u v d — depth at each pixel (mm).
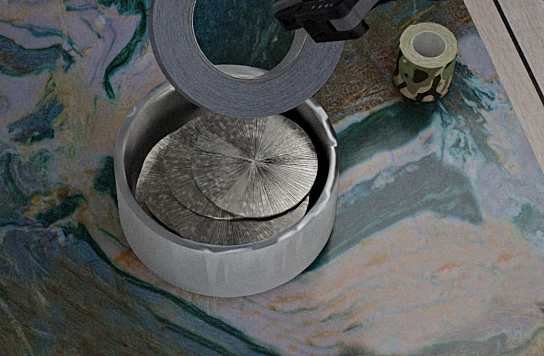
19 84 1156
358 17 780
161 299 1047
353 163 1118
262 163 1060
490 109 1151
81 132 1130
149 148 1095
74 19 1195
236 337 1031
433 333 1035
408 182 1109
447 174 1114
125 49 1178
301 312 1043
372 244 1077
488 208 1097
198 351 1024
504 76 1171
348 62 1175
